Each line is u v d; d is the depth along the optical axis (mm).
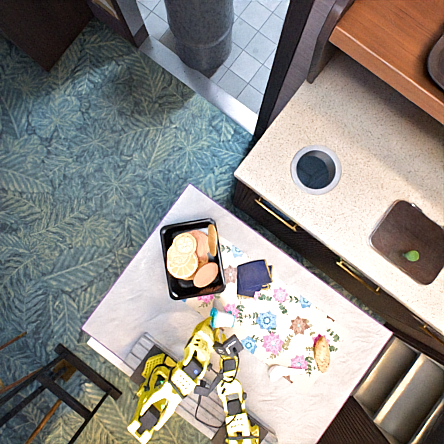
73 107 1600
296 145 663
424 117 666
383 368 1410
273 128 666
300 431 694
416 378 1230
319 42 429
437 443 1021
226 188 1576
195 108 1598
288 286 711
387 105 668
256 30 1621
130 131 1592
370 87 670
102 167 1583
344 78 671
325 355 653
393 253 641
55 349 1512
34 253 1559
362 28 387
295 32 750
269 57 1613
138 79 1607
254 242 717
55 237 1563
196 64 1554
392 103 668
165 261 649
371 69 410
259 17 1625
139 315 708
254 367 702
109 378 1525
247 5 1628
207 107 1599
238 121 1592
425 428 1027
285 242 1404
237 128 1592
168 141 1589
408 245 642
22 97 1603
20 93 1604
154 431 1511
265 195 658
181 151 1586
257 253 716
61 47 1579
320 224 654
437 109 394
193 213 721
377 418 1222
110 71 1610
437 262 640
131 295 711
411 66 384
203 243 682
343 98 669
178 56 1613
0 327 1539
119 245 1561
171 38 1619
